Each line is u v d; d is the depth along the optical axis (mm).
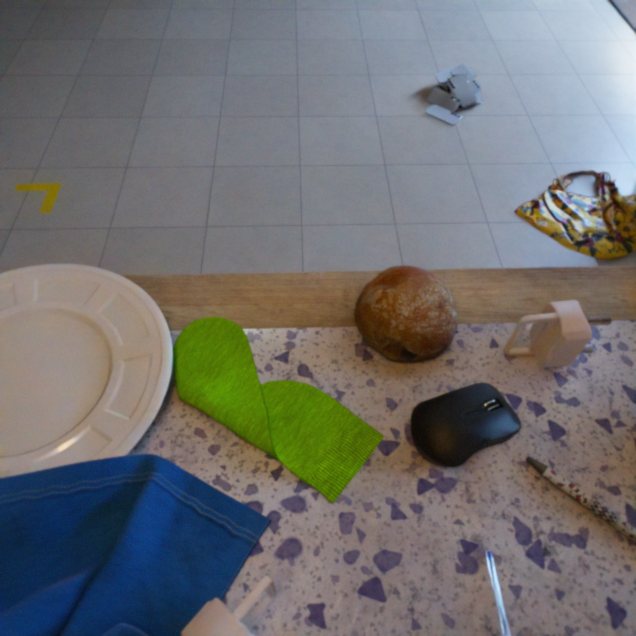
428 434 442
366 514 428
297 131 2151
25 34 2567
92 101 2243
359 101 2291
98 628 366
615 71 2492
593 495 442
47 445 442
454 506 433
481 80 2416
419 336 484
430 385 500
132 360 492
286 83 2362
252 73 2405
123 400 467
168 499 422
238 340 522
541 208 1876
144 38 2571
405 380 503
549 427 477
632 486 447
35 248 1734
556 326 474
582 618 387
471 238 1810
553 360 496
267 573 400
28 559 399
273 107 2248
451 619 385
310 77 2397
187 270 1694
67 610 367
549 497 440
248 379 495
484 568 406
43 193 1894
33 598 361
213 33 2617
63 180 1938
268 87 2339
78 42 2534
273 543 413
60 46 2507
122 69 2399
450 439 436
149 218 1831
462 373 509
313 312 549
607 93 2376
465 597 394
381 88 2356
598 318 483
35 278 543
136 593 386
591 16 2825
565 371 513
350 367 510
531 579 402
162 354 489
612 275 590
